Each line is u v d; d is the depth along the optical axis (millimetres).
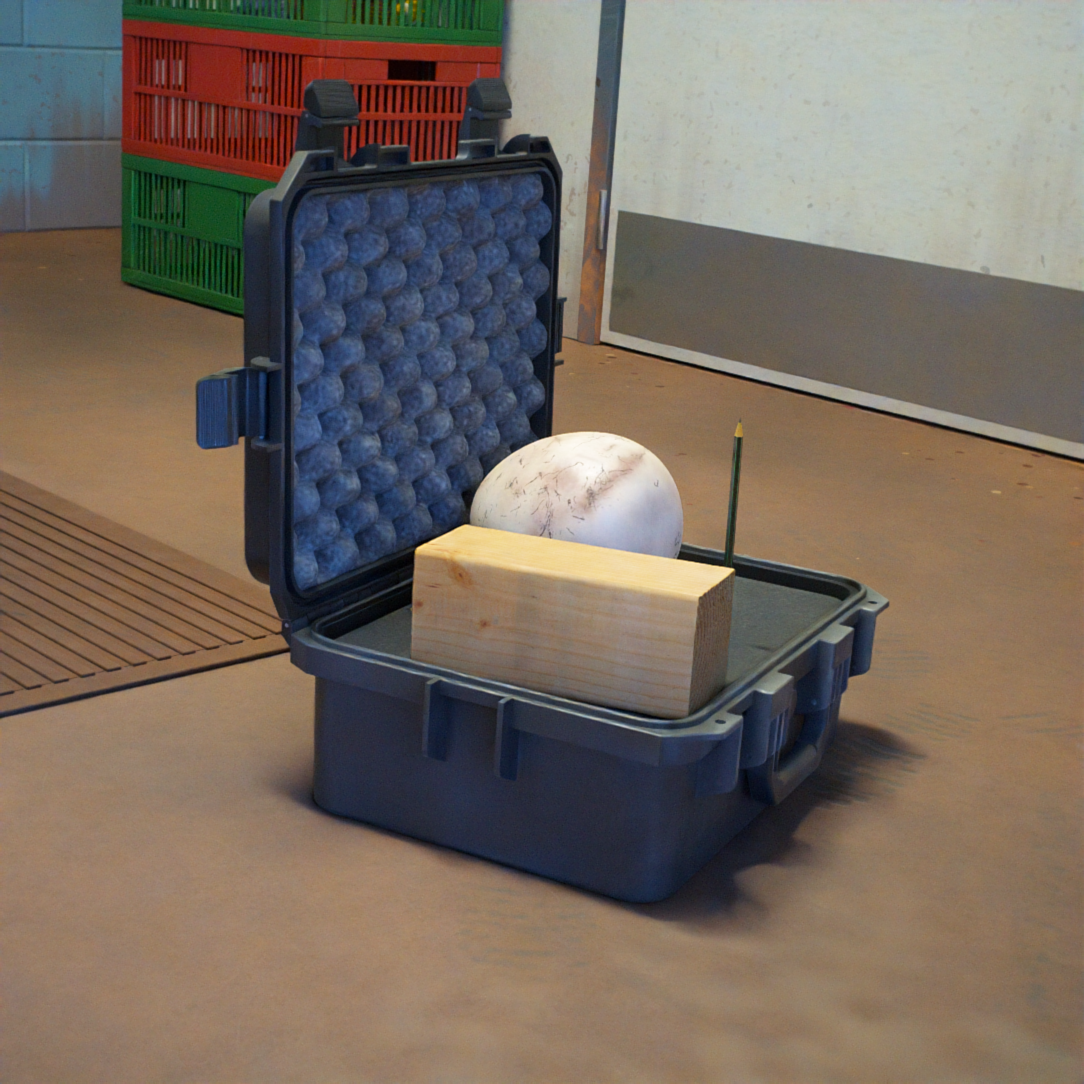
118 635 1662
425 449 1474
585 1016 1109
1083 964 1212
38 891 1213
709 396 2908
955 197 2707
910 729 1595
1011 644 1833
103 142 4242
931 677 1725
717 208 3034
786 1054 1083
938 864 1342
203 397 1237
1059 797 1474
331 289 1341
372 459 1399
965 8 2650
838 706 1532
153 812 1338
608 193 3201
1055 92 2568
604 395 2862
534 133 3309
